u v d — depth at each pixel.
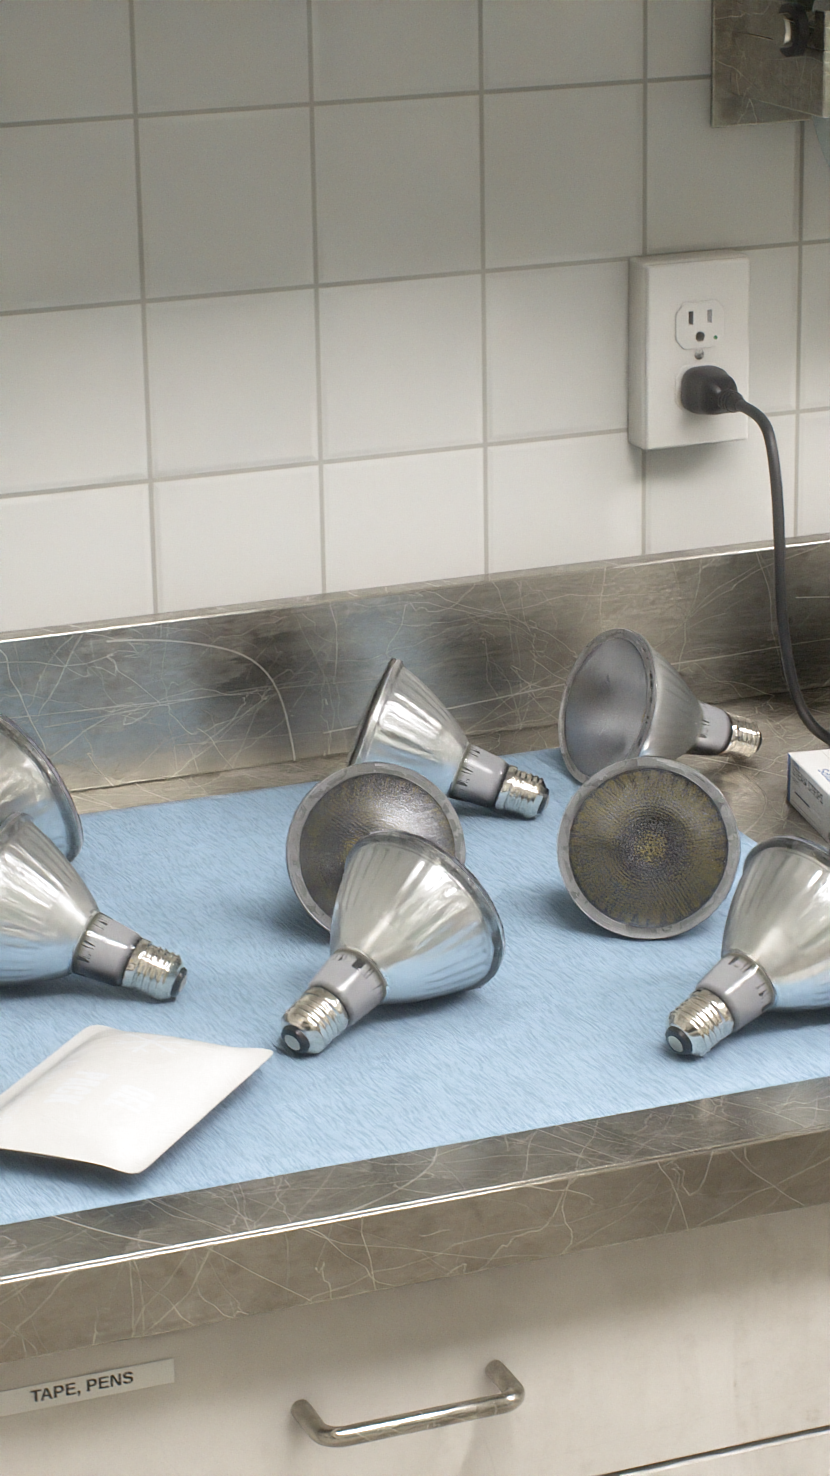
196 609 2.132
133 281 2.070
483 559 2.205
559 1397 1.667
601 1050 1.730
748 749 2.147
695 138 2.178
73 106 2.027
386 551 2.179
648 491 2.235
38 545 2.094
